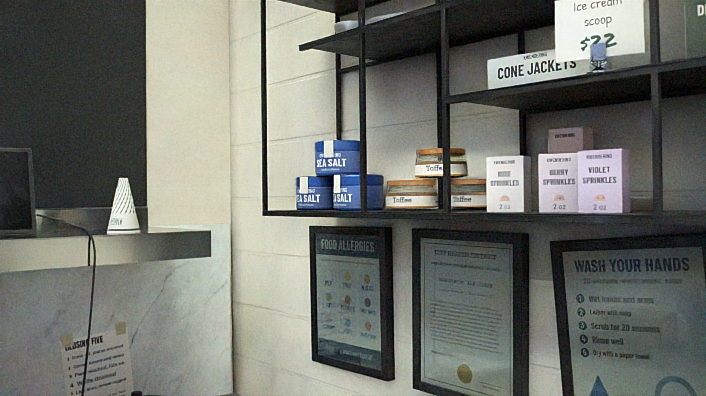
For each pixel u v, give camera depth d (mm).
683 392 837
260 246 1600
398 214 966
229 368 1674
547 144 1005
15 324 1336
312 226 1409
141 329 1518
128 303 1498
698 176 838
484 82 1094
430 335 1165
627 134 909
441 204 1146
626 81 776
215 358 1647
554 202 832
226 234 1673
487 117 1090
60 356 1395
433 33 1065
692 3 733
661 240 853
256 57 1610
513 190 867
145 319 1525
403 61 1234
